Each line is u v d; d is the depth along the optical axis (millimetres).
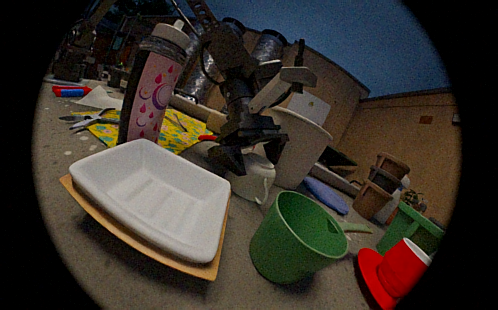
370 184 334
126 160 89
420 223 96
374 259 117
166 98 135
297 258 66
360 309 51
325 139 255
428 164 770
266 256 84
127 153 90
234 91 205
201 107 532
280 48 2564
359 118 2679
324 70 2788
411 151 1090
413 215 116
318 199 324
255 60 186
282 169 276
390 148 1526
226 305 53
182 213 91
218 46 178
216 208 90
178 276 60
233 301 57
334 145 3214
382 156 322
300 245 65
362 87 2697
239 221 144
